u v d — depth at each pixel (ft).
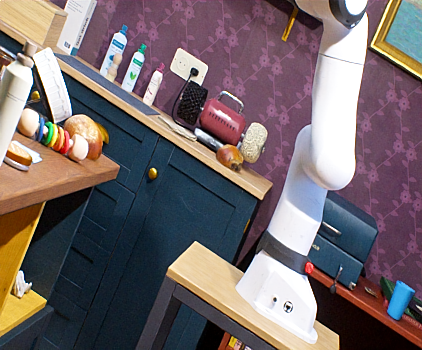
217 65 12.627
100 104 11.339
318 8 7.140
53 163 6.219
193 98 11.841
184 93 11.878
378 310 10.786
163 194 11.320
